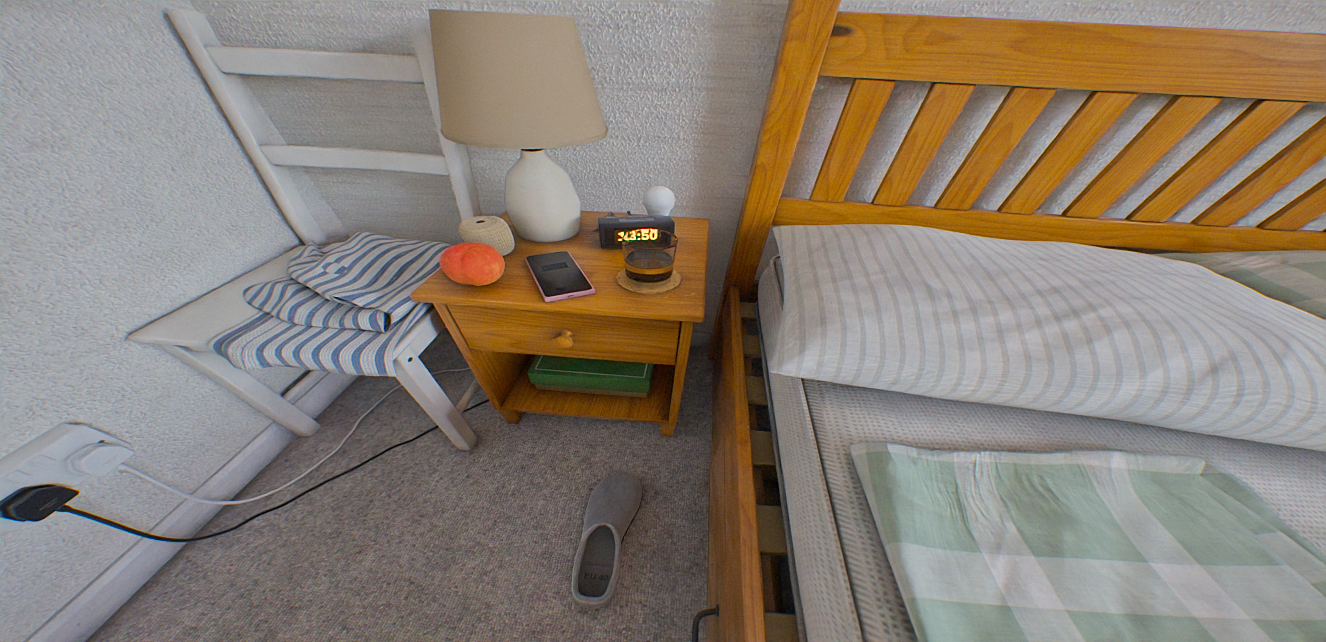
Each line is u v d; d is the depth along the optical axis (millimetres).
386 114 771
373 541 749
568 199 702
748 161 786
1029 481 392
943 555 334
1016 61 583
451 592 688
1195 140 695
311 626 642
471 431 895
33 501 518
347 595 678
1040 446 443
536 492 839
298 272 708
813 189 768
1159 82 588
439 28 481
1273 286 604
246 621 644
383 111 767
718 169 804
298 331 628
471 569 717
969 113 690
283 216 847
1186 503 383
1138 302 459
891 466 384
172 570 698
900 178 735
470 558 732
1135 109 666
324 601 670
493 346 710
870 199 828
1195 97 603
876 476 378
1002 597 313
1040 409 449
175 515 716
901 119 706
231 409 795
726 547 560
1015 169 758
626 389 901
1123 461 399
